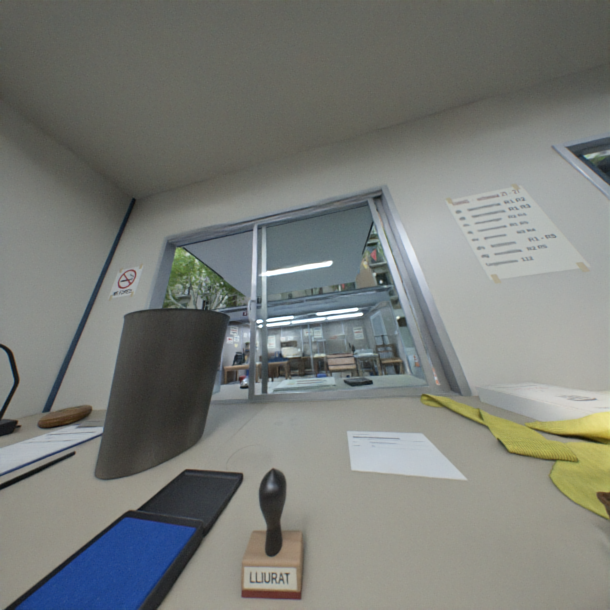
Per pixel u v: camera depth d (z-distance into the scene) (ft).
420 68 2.284
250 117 2.609
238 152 3.045
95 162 3.003
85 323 2.681
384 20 1.920
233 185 3.188
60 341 2.431
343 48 2.077
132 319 1.021
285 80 2.282
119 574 0.387
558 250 1.676
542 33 2.097
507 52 2.217
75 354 2.499
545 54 2.260
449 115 2.668
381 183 2.459
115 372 0.956
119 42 1.909
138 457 0.811
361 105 2.587
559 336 1.446
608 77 2.300
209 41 1.952
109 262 3.102
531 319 1.527
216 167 3.254
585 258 1.609
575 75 2.431
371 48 2.095
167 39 1.917
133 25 1.820
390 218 2.263
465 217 2.001
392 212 2.219
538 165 2.050
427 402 1.333
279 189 2.876
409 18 1.921
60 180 2.649
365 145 2.824
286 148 3.050
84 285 2.760
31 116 2.399
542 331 1.481
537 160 2.077
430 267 1.881
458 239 1.928
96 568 0.403
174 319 1.022
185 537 0.455
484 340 1.544
